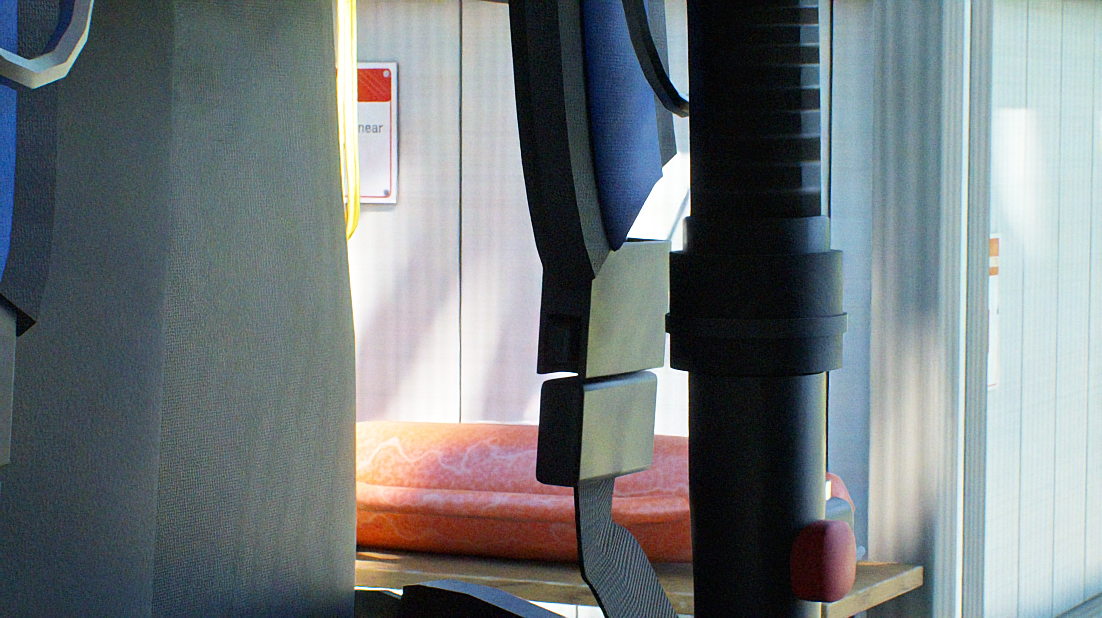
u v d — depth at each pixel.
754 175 0.639
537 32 0.637
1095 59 3.500
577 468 0.658
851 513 0.682
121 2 0.646
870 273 2.885
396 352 3.121
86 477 0.649
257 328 0.723
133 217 0.657
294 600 0.756
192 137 0.688
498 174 3.055
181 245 0.688
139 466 0.670
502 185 3.054
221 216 0.703
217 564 0.717
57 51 0.443
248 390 0.722
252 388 0.724
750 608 0.646
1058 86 3.363
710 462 0.647
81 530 0.649
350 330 0.772
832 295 0.644
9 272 0.457
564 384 0.657
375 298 3.127
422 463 2.814
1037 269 3.313
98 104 0.640
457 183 3.076
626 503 2.668
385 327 3.124
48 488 0.636
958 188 2.827
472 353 3.081
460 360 3.093
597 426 0.664
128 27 0.648
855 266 2.891
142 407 0.668
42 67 0.438
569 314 0.655
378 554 2.851
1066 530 3.459
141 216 0.660
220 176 0.701
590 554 0.678
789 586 0.647
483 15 3.051
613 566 0.689
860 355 2.895
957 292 2.835
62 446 0.639
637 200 0.669
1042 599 3.379
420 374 3.110
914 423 2.803
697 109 0.646
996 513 3.205
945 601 2.836
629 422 0.680
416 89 3.090
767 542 0.644
